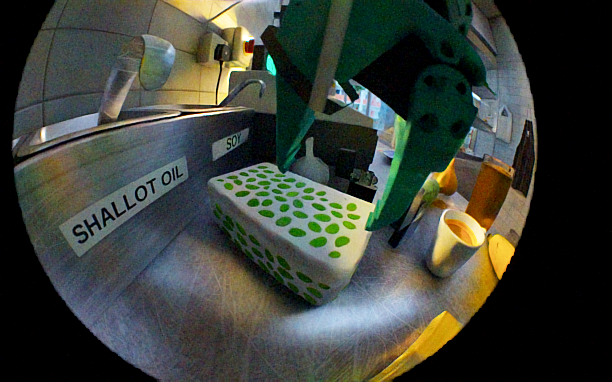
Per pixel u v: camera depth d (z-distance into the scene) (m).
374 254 0.110
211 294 0.072
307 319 0.059
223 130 0.195
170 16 0.223
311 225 0.091
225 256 0.108
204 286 0.076
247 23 0.597
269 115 0.320
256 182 0.140
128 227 0.066
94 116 0.119
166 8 0.201
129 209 0.069
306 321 0.057
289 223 0.093
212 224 0.143
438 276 0.055
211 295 0.071
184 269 0.086
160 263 0.082
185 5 0.246
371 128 0.286
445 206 0.160
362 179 0.178
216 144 0.181
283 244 0.080
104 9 0.075
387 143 0.627
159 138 0.096
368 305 0.061
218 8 0.370
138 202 0.077
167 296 0.058
